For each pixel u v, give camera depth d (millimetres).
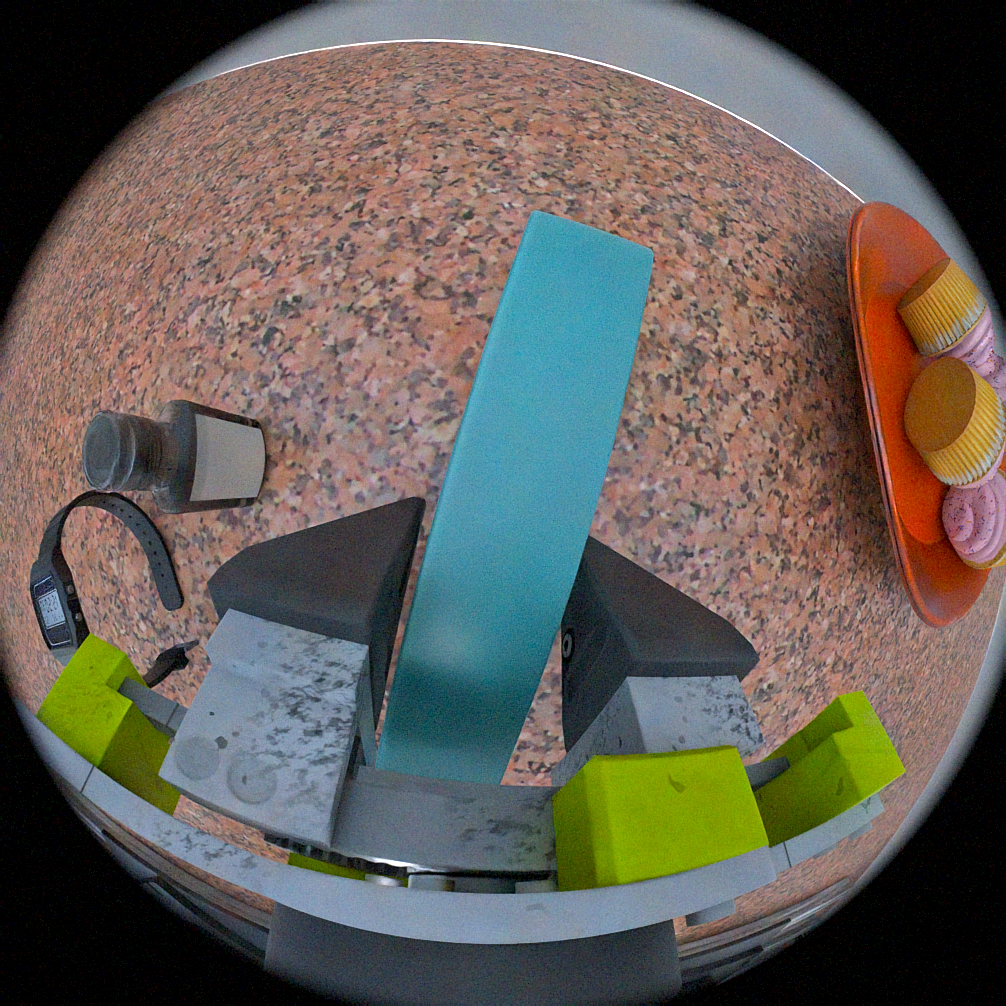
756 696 146
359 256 131
